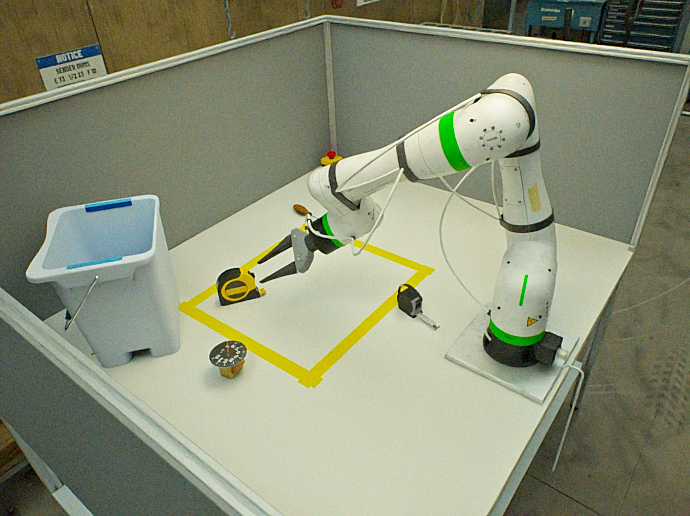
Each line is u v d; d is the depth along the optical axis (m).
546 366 1.292
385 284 1.613
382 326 1.457
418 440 1.151
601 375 2.320
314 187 1.265
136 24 2.198
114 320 1.279
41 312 1.518
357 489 1.061
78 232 1.412
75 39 2.029
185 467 0.436
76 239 1.412
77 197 1.491
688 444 2.022
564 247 1.742
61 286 1.184
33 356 0.594
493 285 1.589
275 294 1.592
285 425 1.196
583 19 5.125
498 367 1.295
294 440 1.162
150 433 0.464
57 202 1.450
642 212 1.647
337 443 1.152
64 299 1.209
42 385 0.653
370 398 1.251
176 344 1.391
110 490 0.725
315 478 1.085
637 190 1.644
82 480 0.870
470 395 1.248
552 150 1.751
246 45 1.793
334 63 2.141
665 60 1.417
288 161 2.158
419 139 1.098
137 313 1.286
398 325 1.458
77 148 1.446
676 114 1.466
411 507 1.026
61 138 1.403
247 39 1.763
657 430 2.078
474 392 1.255
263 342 1.422
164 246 1.417
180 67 1.618
